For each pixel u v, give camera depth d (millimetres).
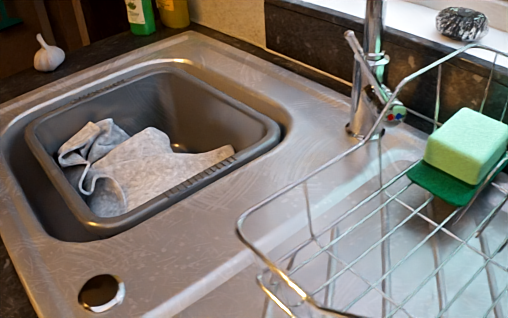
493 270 383
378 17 465
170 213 474
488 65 477
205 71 757
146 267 416
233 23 838
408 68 567
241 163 558
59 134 707
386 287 381
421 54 540
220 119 704
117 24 1534
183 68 800
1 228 459
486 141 419
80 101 714
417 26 583
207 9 886
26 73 808
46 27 1752
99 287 392
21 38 1739
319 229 449
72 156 684
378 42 483
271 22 746
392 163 524
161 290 393
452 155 418
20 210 491
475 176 407
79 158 677
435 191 422
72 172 676
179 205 481
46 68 782
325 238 438
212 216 466
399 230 438
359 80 512
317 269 408
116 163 696
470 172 409
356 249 423
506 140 434
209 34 875
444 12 537
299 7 676
